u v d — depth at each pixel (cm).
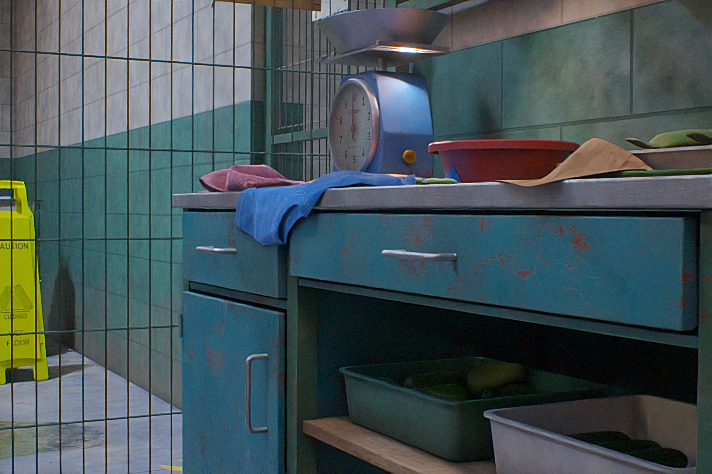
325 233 157.5
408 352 183.2
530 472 127.1
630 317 98.7
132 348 481.7
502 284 117.1
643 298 97.1
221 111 374.2
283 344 174.7
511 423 128.3
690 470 104.5
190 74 404.7
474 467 141.2
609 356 179.7
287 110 355.9
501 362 178.9
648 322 96.6
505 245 116.5
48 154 652.5
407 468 141.6
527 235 112.9
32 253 493.9
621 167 130.3
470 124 232.4
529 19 212.9
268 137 344.5
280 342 174.5
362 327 178.6
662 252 94.9
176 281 422.1
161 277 440.3
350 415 170.2
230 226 193.5
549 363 194.4
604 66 192.8
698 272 94.5
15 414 406.6
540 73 209.9
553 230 108.9
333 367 176.1
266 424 178.7
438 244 129.1
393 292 143.1
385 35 204.8
